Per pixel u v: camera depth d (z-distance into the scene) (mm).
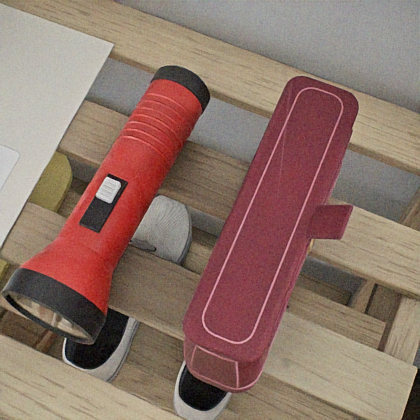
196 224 973
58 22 553
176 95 484
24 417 440
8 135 513
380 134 515
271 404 638
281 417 634
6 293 425
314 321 667
